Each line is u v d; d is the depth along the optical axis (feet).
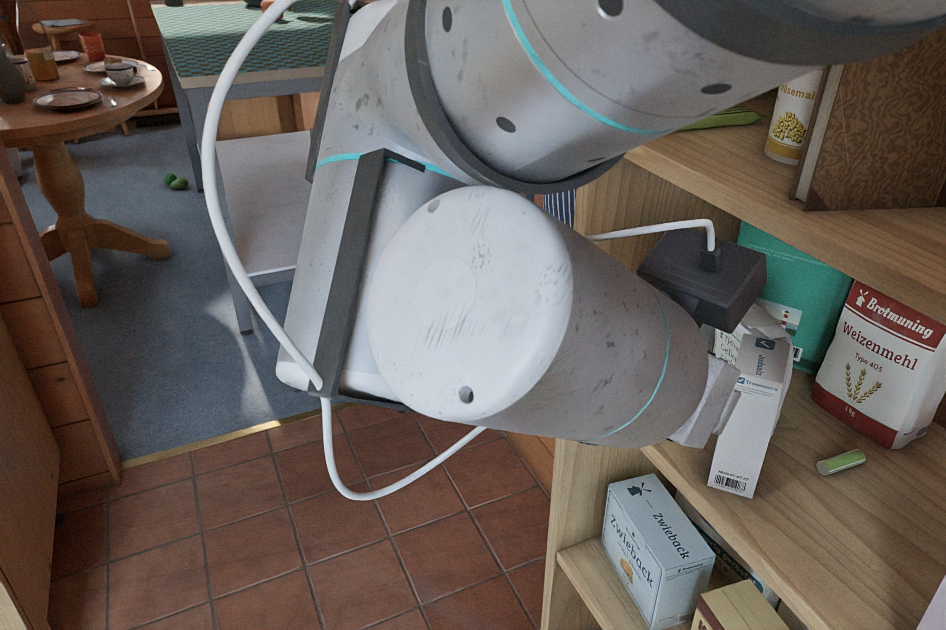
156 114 14.459
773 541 2.069
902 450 2.399
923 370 2.227
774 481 2.272
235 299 7.678
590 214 2.454
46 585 4.527
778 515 2.152
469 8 0.725
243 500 5.851
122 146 13.465
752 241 2.673
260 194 9.488
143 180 11.983
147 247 9.389
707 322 1.469
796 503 2.194
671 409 1.214
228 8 9.615
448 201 0.941
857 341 2.379
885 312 2.279
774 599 3.049
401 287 0.946
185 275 9.144
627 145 0.793
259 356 7.599
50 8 13.488
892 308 2.261
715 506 2.180
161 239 9.562
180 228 10.364
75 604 5.039
